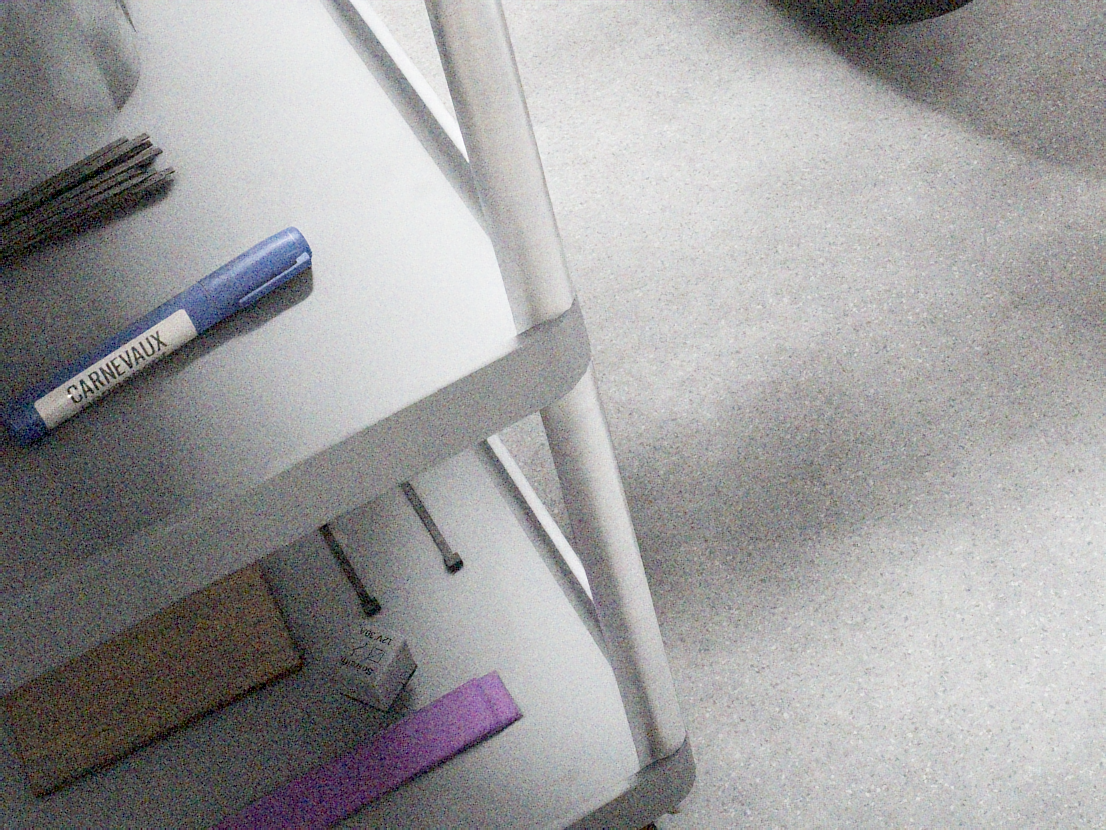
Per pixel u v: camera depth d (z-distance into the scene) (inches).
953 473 52.48
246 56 38.68
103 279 35.12
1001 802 46.22
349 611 44.49
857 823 46.25
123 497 31.88
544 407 33.75
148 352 33.23
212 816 41.45
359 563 45.32
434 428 32.01
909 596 50.15
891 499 52.14
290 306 34.24
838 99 62.18
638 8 65.97
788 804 46.74
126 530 31.44
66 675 43.82
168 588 30.93
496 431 32.82
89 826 41.57
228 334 33.96
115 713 43.06
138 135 37.51
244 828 41.01
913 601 50.04
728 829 46.48
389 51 37.05
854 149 60.68
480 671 43.13
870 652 49.21
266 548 31.53
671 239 59.01
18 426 32.37
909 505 51.96
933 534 51.29
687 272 58.09
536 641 43.49
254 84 38.12
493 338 33.30
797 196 59.64
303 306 34.21
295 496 31.27
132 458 32.39
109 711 43.10
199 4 39.88
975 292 56.48
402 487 46.55
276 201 35.97
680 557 51.62
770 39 64.31
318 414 32.61
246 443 32.36
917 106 61.62
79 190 36.12
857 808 46.50
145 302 34.65
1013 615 49.48
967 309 56.10
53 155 37.38
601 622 37.75
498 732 42.10
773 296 57.15
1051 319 55.55
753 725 48.21
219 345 33.82
